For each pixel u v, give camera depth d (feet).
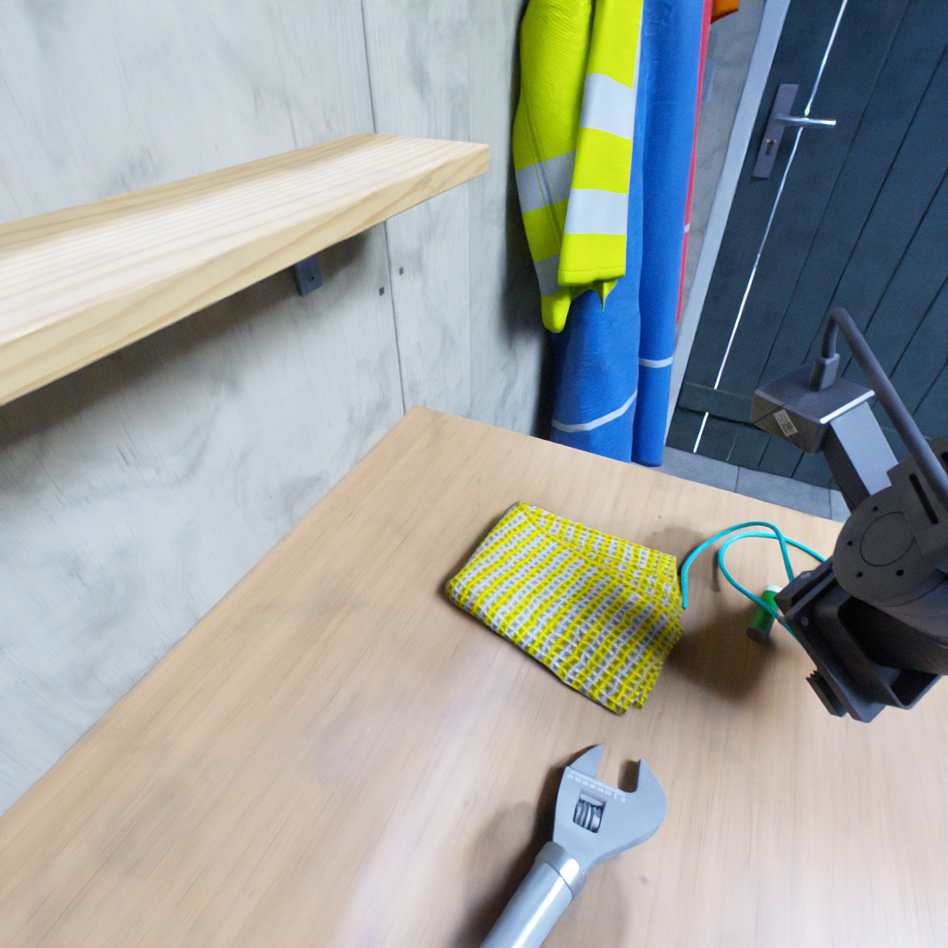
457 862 0.943
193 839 0.963
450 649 1.265
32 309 0.538
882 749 1.101
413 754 1.082
